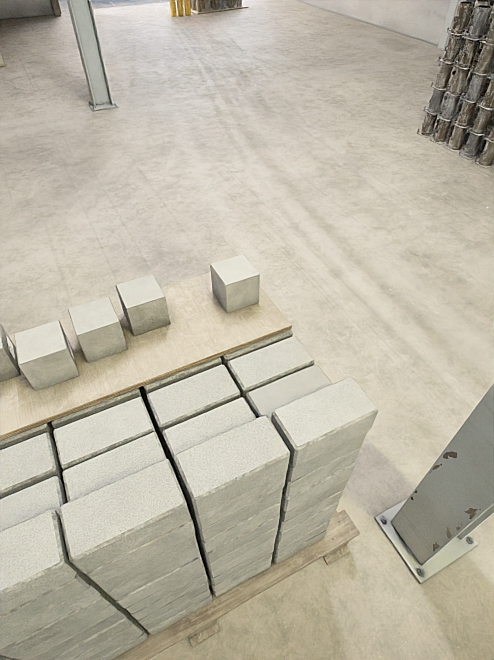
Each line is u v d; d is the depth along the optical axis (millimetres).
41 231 2955
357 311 2399
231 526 915
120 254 2771
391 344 2227
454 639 1357
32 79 5258
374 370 2108
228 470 760
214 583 1180
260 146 3909
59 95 4859
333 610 1412
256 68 5563
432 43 6402
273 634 1367
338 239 2886
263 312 1132
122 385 967
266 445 794
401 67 5588
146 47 6284
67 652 969
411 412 1941
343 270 2654
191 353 1033
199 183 3427
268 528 1046
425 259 2731
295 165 3645
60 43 6446
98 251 2794
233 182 3438
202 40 6562
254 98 4785
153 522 704
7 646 780
